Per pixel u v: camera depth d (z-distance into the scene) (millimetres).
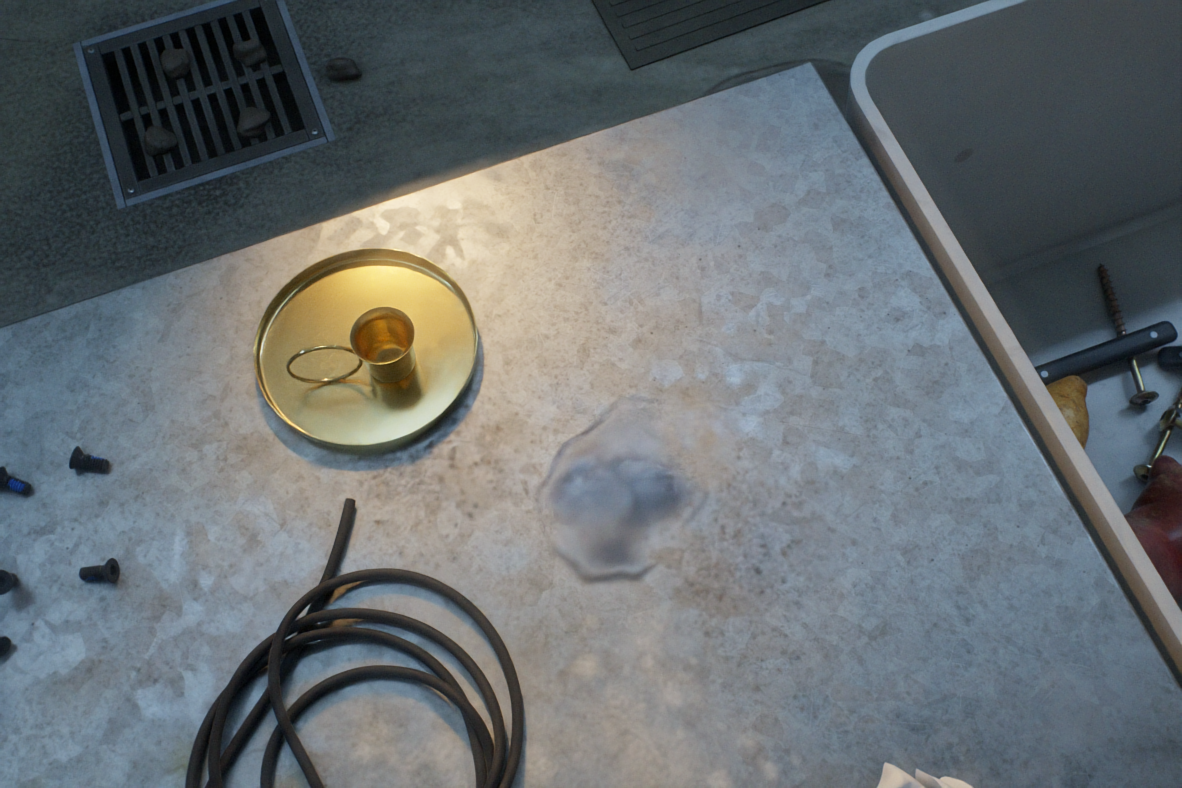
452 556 608
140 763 571
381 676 585
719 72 1812
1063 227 1001
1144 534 838
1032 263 1023
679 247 677
